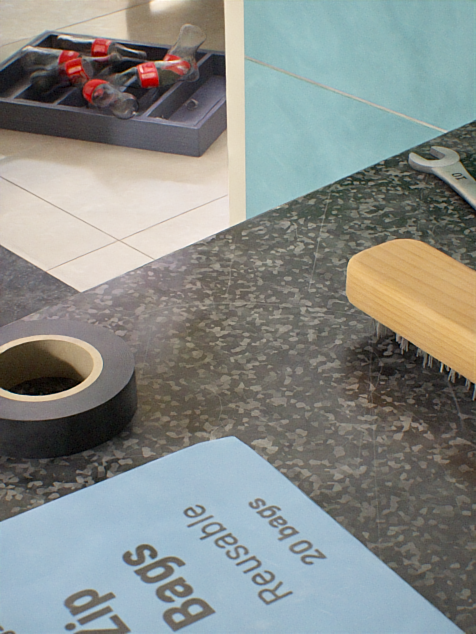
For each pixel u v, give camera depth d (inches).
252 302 20.19
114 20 114.06
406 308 17.90
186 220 83.89
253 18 45.29
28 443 16.89
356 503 16.28
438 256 18.83
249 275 20.86
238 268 21.04
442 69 40.08
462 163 24.08
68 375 18.53
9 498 16.43
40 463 17.00
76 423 16.83
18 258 80.12
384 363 18.79
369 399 18.07
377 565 13.38
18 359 18.22
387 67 41.73
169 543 13.66
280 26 44.48
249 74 46.85
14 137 94.50
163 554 13.52
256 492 14.33
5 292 76.85
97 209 85.25
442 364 18.42
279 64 45.42
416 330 17.90
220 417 17.77
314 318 19.79
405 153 24.45
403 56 41.00
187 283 20.68
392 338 19.32
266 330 19.54
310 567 13.34
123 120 91.58
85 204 85.85
